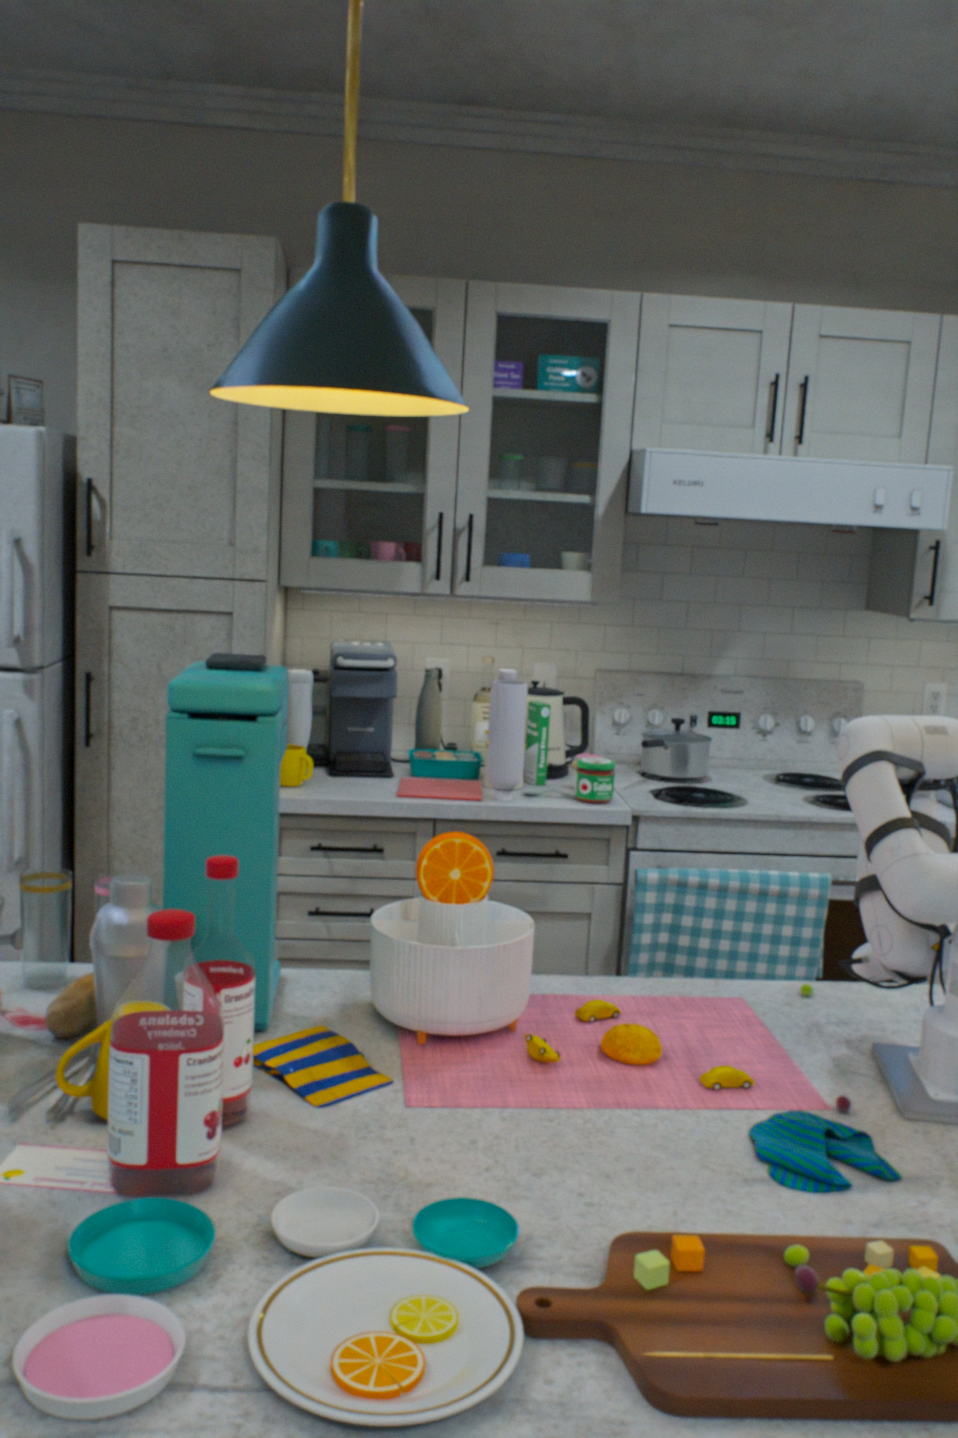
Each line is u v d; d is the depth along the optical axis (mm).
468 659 3498
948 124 3147
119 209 3243
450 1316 1017
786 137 3283
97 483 2745
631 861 2962
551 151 3284
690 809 2978
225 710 1502
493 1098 1428
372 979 1602
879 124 3176
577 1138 1348
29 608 2593
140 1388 901
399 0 2580
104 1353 951
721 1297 1051
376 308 1151
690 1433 916
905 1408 938
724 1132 1380
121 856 2890
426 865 1591
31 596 2589
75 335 3284
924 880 1422
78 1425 890
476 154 3291
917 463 3206
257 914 1542
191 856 1524
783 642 3562
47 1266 1072
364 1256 1081
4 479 2548
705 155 3316
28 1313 1009
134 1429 889
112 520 2768
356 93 1174
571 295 3071
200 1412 909
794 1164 1293
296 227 3284
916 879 1425
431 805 2905
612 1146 1335
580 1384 962
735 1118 1415
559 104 3162
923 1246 1145
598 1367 982
